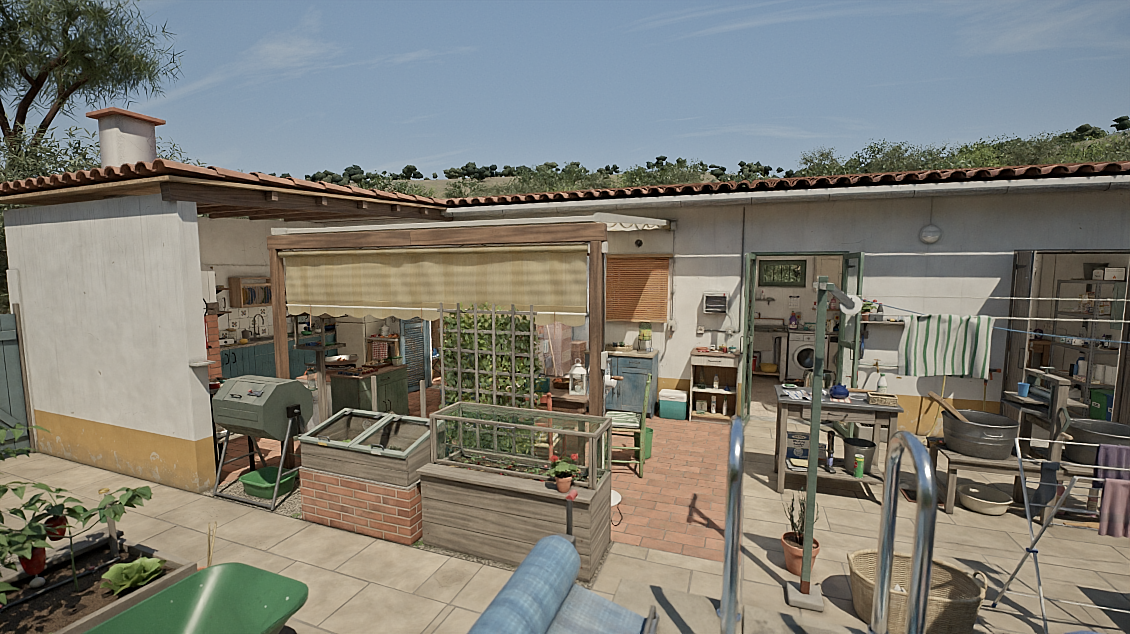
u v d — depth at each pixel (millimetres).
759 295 8843
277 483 3744
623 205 5997
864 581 2482
